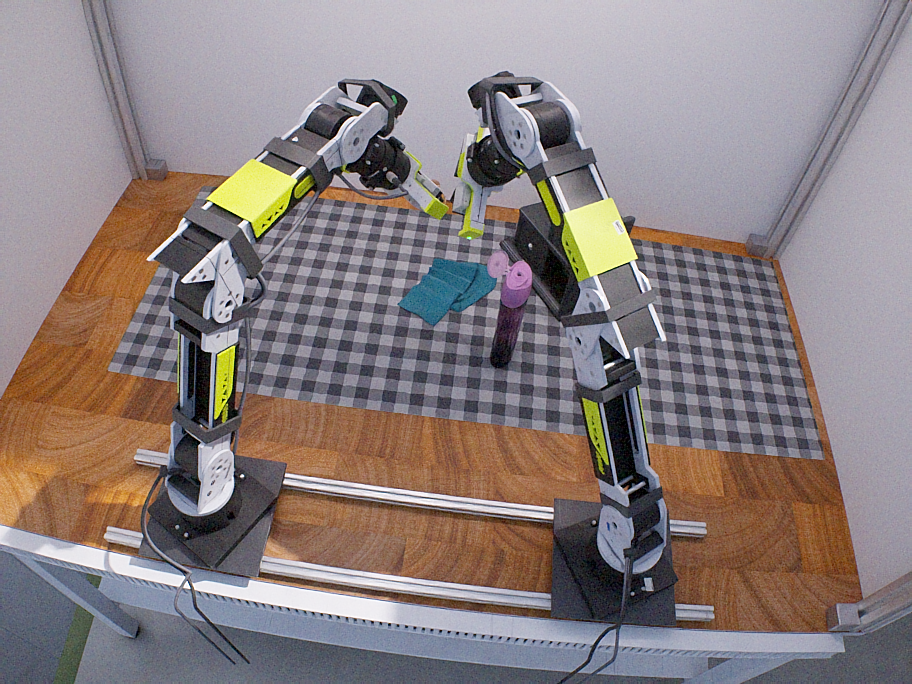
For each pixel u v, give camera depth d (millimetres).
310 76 1241
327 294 1256
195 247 648
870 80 1057
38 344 1126
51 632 1442
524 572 950
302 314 1220
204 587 895
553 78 1198
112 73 1211
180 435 827
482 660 1435
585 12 1086
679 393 1176
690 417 1145
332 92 781
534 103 763
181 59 1224
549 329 1246
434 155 1368
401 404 1115
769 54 1095
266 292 723
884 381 988
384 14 1127
